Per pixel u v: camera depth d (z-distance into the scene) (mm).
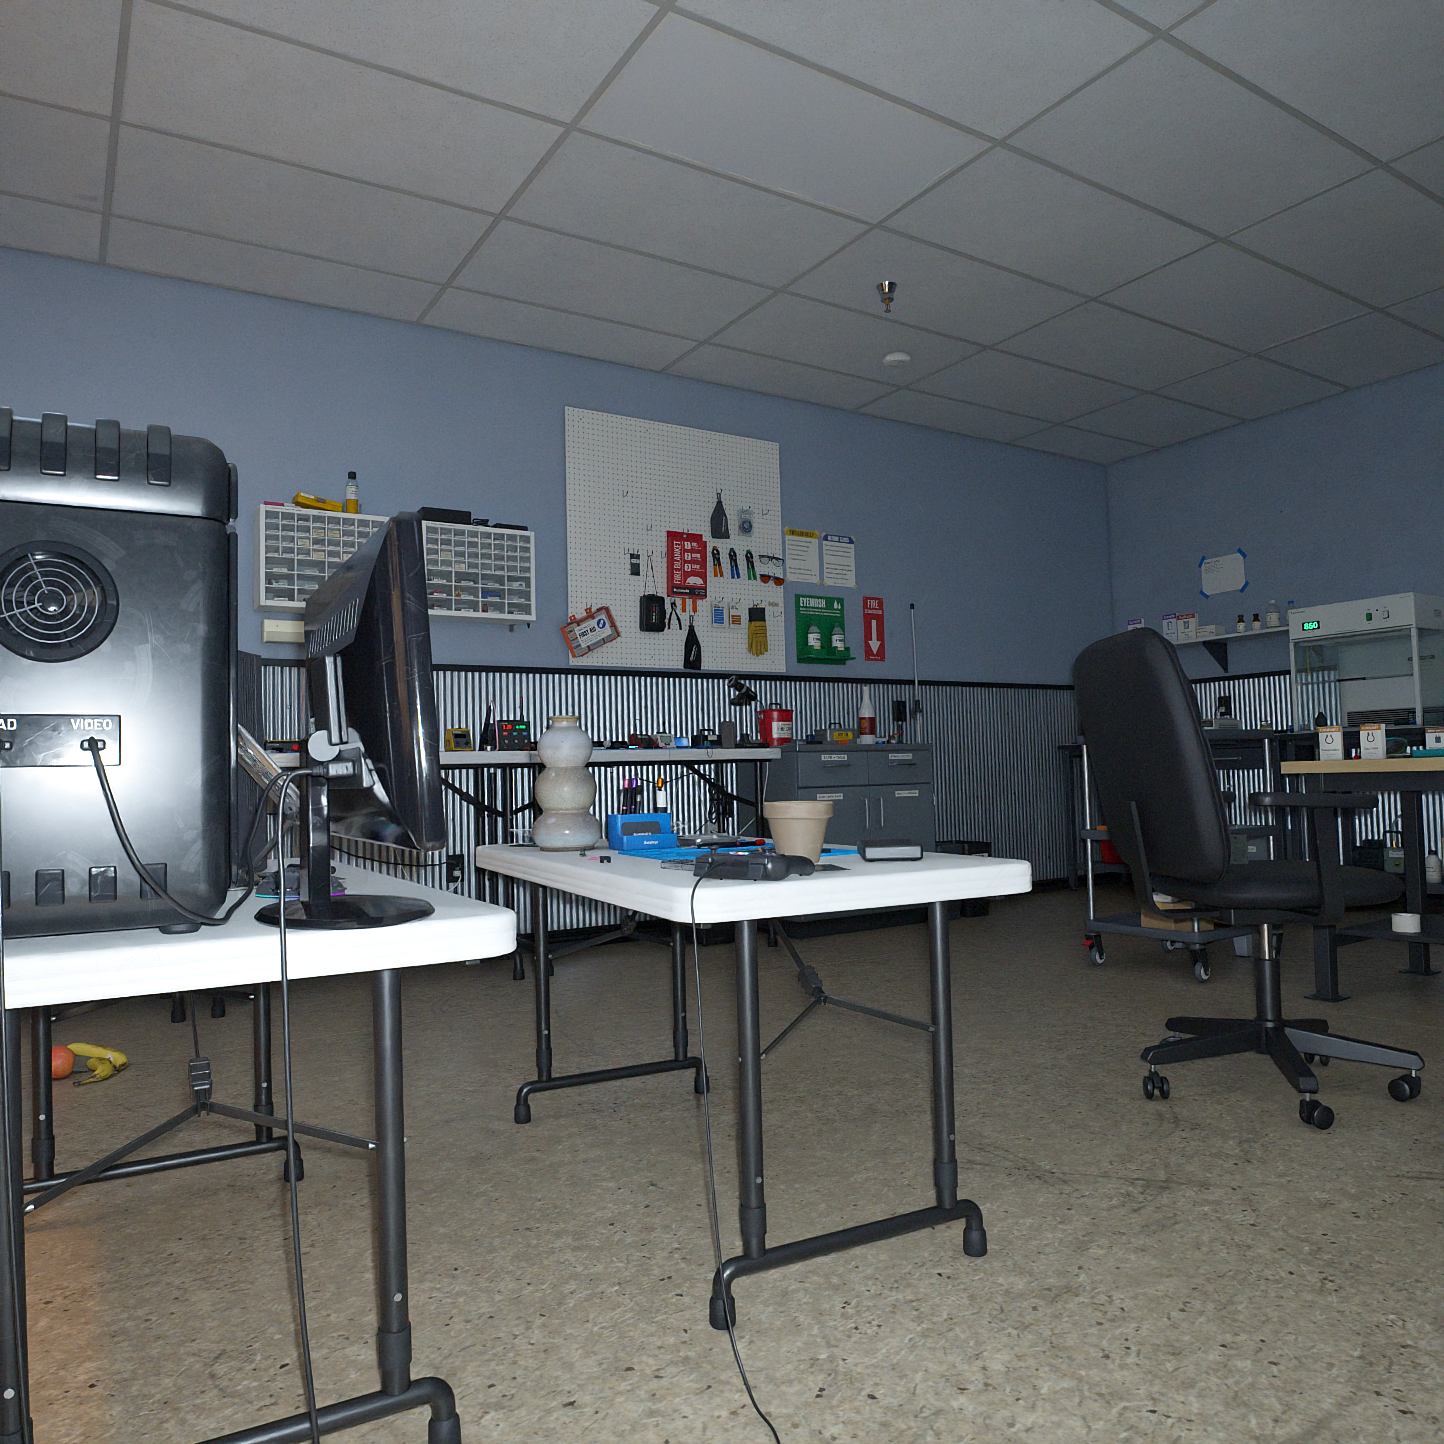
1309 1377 1276
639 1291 1568
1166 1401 1243
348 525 4375
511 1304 1535
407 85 3022
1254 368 5401
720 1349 1399
